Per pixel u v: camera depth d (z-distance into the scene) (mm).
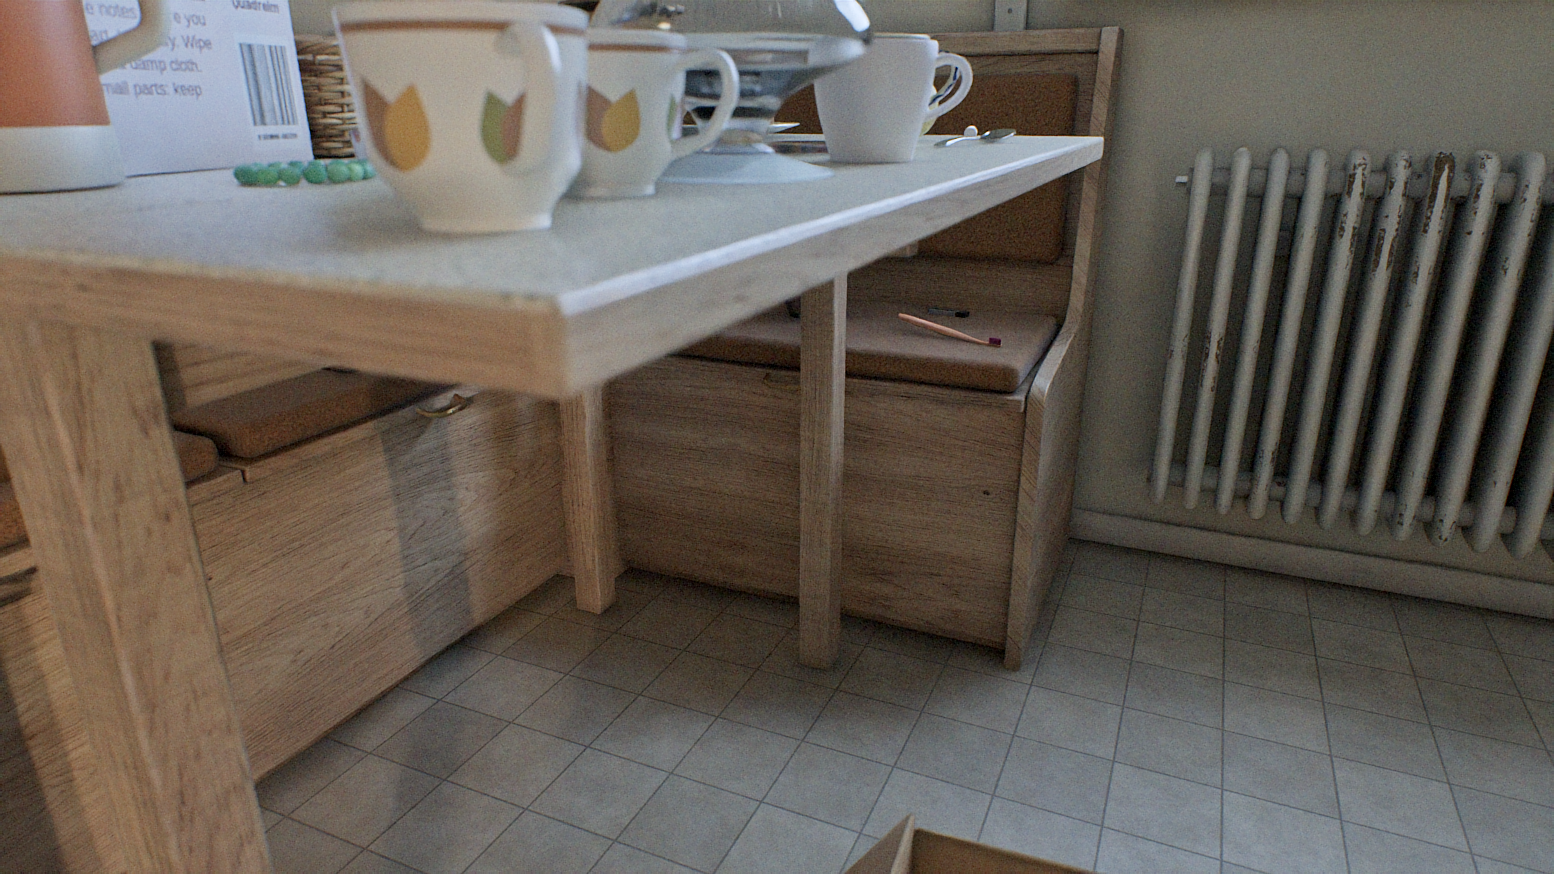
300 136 686
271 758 1143
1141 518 1747
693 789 1150
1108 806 1119
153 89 565
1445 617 1523
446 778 1172
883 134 638
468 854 1054
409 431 1275
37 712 896
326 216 358
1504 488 1365
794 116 1689
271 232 314
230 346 259
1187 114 1517
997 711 1294
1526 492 1373
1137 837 1072
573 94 311
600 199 418
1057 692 1335
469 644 1462
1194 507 1701
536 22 272
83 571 420
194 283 257
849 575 1478
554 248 278
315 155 728
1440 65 1366
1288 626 1499
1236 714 1285
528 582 1559
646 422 1552
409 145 293
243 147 635
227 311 255
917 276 1711
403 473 1275
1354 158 1333
